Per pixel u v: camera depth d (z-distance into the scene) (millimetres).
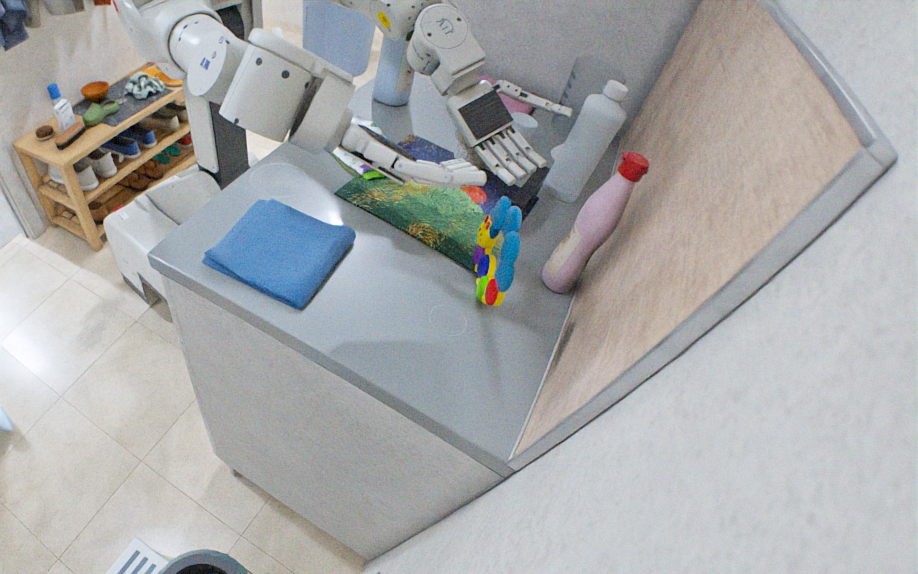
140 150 1803
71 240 1893
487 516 496
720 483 163
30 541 1303
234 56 421
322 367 578
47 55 1431
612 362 342
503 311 586
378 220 663
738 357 190
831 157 137
